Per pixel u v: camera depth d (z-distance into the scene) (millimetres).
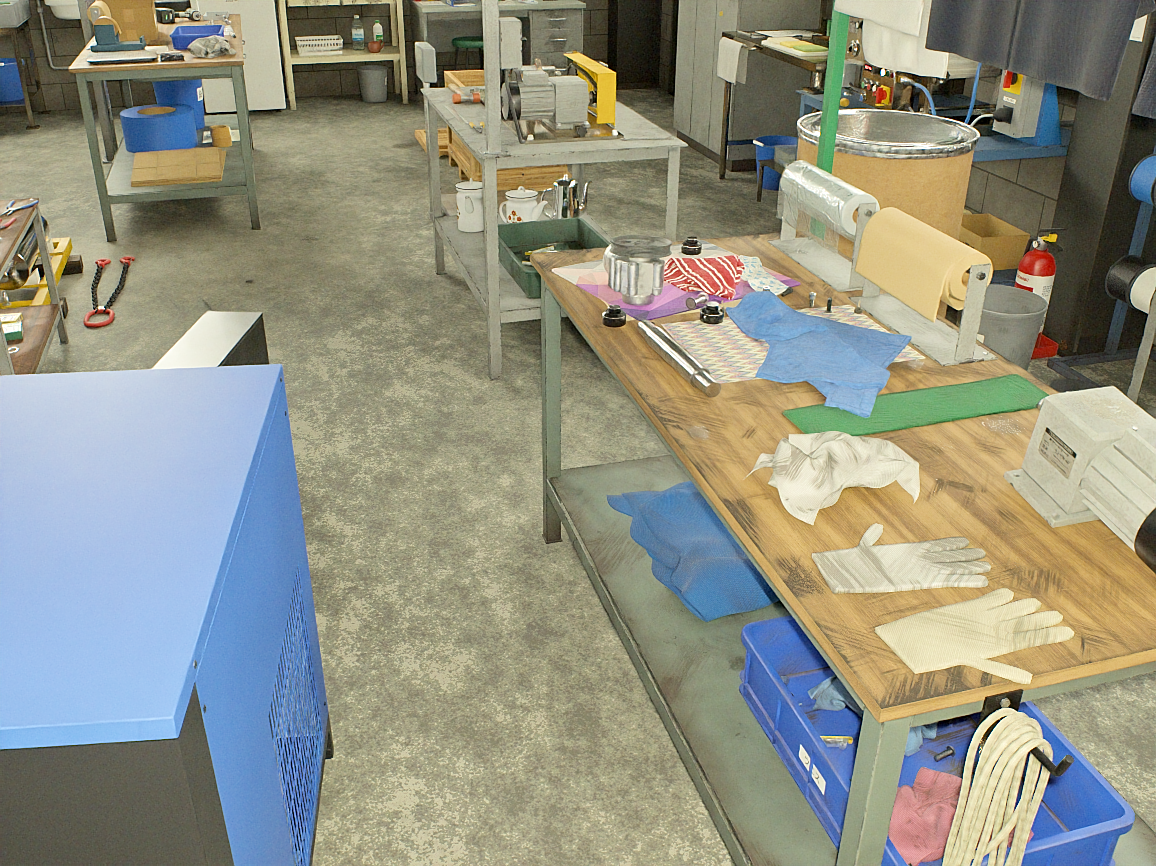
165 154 5798
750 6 6082
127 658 1158
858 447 1605
